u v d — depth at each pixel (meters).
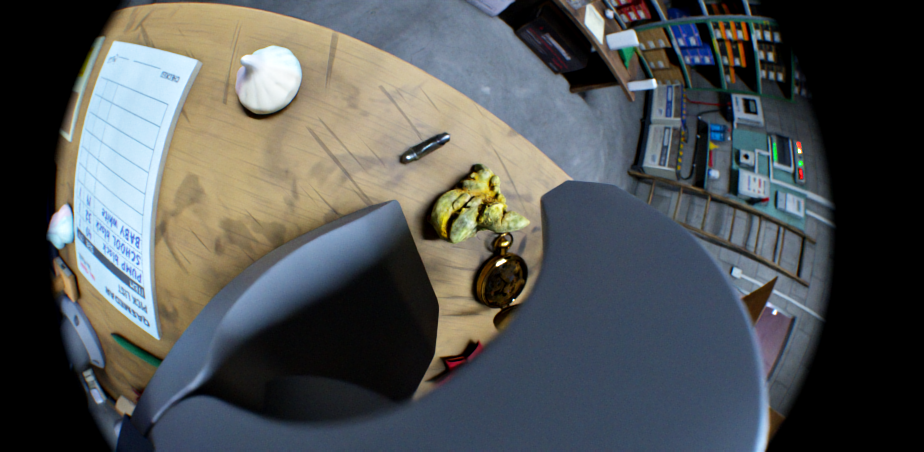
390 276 0.071
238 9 0.057
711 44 0.624
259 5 0.468
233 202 0.096
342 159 0.116
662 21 0.778
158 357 0.077
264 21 0.070
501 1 0.732
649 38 1.064
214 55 0.063
